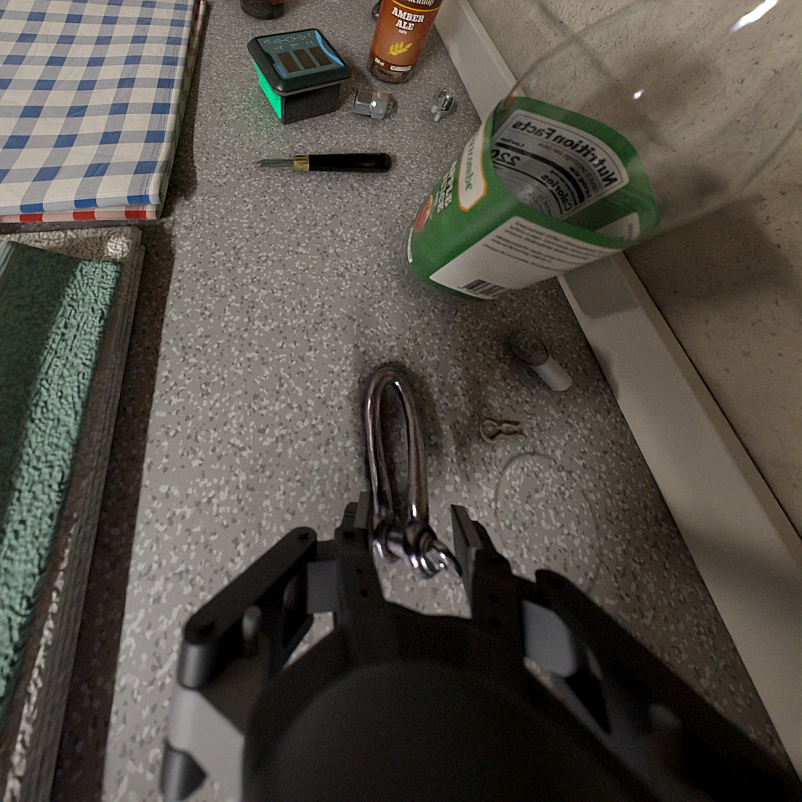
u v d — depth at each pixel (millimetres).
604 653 78
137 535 148
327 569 110
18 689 110
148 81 281
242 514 157
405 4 279
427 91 359
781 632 142
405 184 283
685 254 184
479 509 171
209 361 189
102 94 269
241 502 159
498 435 189
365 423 179
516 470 183
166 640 134
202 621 78
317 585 108
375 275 233
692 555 173
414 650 76
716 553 163
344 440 179
